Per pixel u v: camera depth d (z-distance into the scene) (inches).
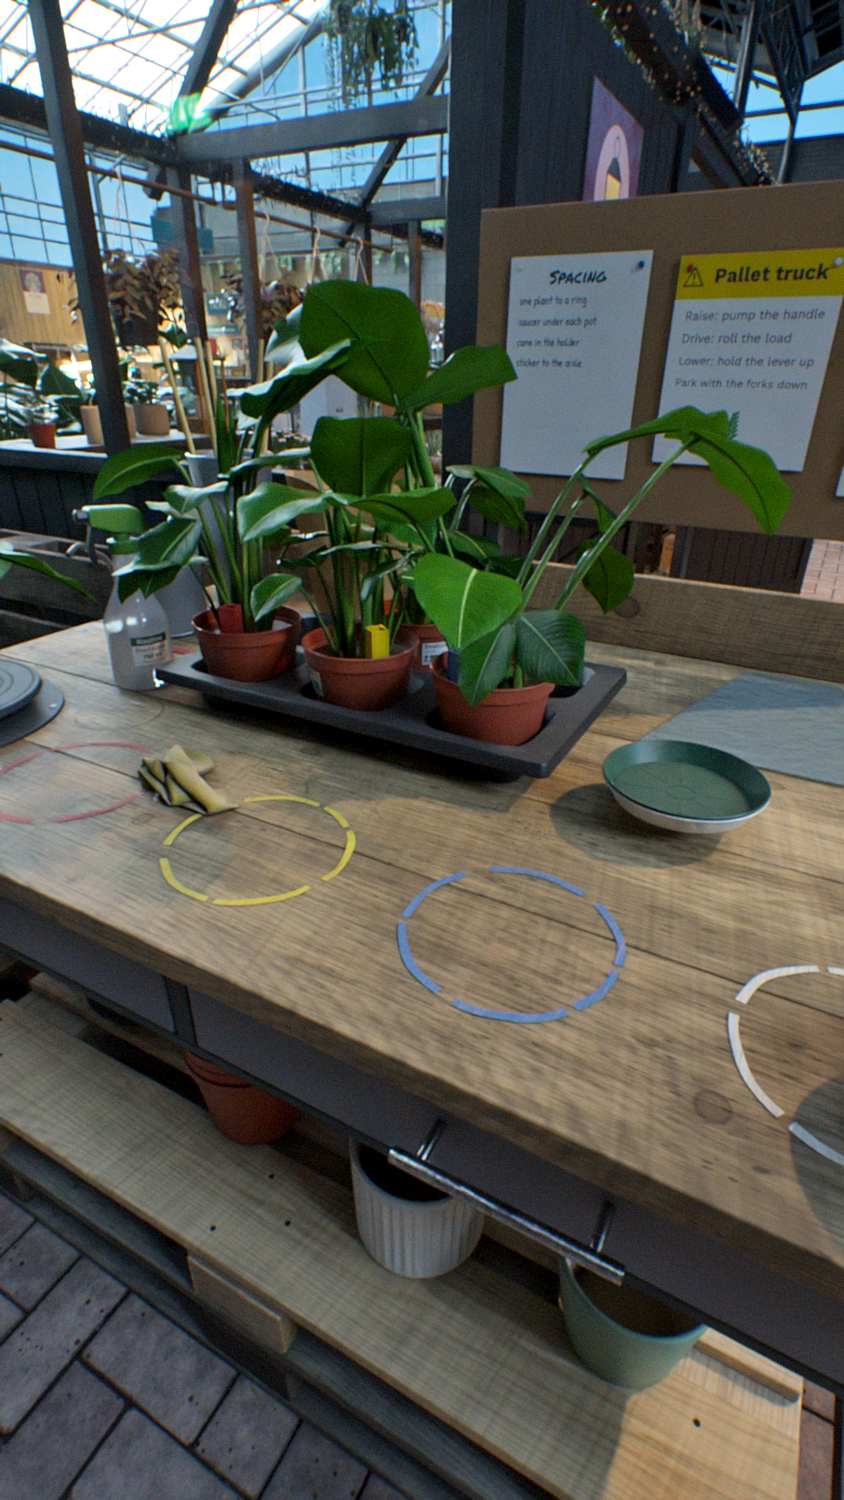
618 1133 17.33
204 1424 37.31
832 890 25.74
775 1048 19.61
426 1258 32.10
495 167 49.69
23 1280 42.93
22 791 30.88
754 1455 27.71
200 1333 39.94
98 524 37.06
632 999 21.07
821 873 26.62
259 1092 35.62
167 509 37.20
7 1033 44.71
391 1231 31.62
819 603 42.20
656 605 46.63
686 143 86.22
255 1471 35.63
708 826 26.51
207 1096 36.88
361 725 32.70
